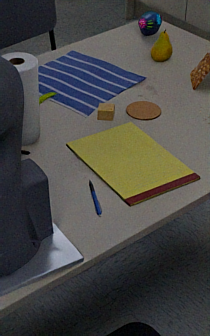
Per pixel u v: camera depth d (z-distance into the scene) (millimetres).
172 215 1558
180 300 2302
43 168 1711
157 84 2060
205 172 1681
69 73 2131
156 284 2366
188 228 2607
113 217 1546
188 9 3797
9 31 2574
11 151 1323
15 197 1350
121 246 1485
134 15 4284
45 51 3919
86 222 1533
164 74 2113
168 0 3900
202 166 1702
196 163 1714
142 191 1611
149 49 2261
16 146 1330
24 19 2603
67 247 1446
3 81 1219
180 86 2047
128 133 1822
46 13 2664
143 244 2538
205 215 2669
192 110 1929
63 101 1986
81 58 2216
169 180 1644
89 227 1519
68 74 2126
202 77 1999
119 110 1938
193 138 1809
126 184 1635
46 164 1725
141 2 4092
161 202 1587
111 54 2237
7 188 1324
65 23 4242
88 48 2279
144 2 4071
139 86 2052
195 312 2256
